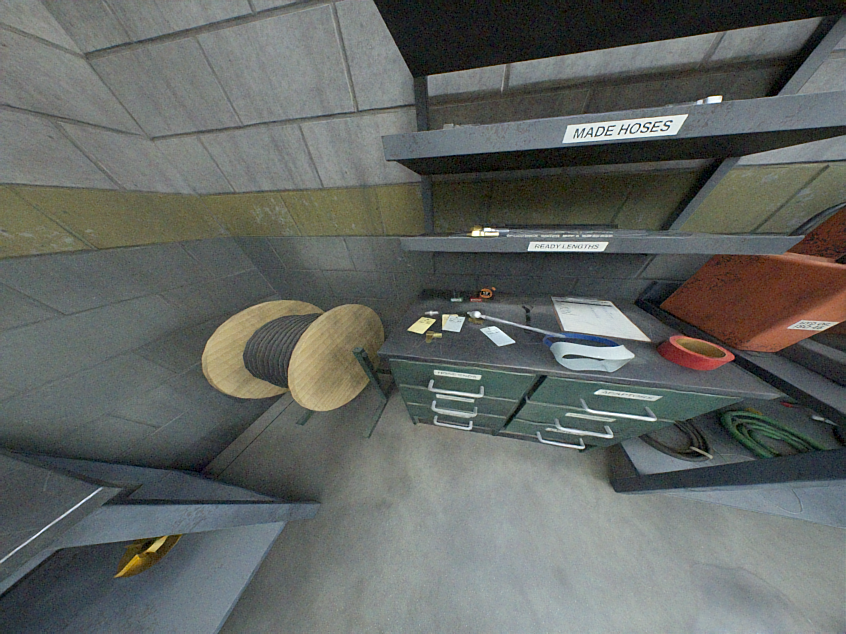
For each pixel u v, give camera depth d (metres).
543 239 0.422
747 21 0.327
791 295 0.404
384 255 0.834
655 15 0.313
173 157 0.689
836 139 0.427
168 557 0.557
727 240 0.368
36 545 0.225
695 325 0.568
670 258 0.654
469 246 0.461
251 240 0.897
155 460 0.754
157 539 0.575
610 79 0.421
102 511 0.287
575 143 0.310
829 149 0.438
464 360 0.470
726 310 0.503
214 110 0.573
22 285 0.496
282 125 0.574
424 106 0.474
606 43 0.364
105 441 0.641
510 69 0.434
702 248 0.384
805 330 0.409
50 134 0.506
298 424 1.070
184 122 0.608
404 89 0.480
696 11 0.308
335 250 0.857
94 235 0.580
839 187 0.476
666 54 0.388
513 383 0.504
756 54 0.372
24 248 0.493
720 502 0.633
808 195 0.495
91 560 0.555
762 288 0.445
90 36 0.506
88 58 0.540
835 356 0.396
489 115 0.488
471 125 0.336
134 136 0.628
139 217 0.653
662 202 0.552
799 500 0.632
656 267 0.683
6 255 0.475
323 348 0.665
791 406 0.911
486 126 0.313
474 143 0.330
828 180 0.471
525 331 0.564
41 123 0.495
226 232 0.886
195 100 0.564
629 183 0.535
